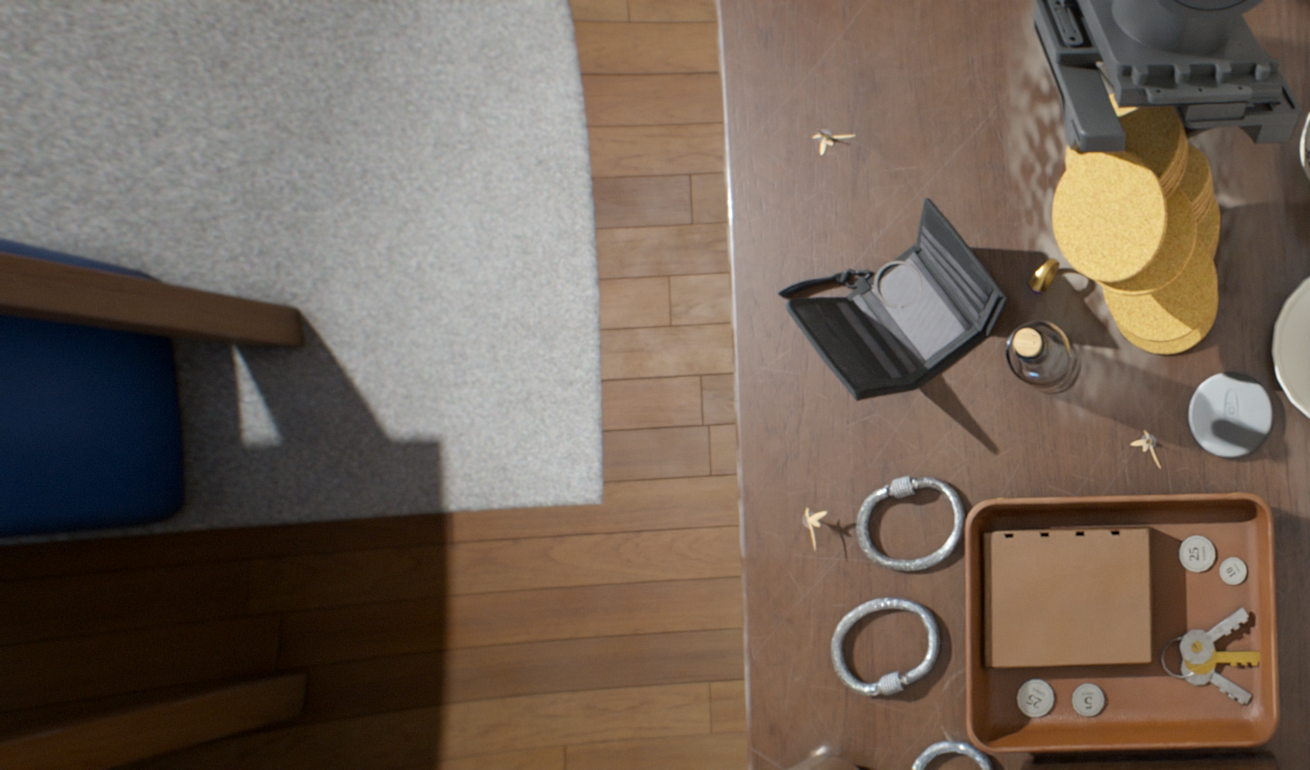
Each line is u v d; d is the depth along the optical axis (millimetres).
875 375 569
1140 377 600
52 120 1474
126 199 1470
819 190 605
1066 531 576
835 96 607
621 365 1467
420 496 1455
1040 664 573
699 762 1444
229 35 1478
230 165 1472
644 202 1476
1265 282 602
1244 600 590
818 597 596
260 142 1474
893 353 597
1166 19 391
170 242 1469
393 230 1470
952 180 605
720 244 1474
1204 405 591
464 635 1453
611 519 1458
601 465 1460
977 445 599
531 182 1472
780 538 597
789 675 594
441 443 1458
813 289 603
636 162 1479
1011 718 588
